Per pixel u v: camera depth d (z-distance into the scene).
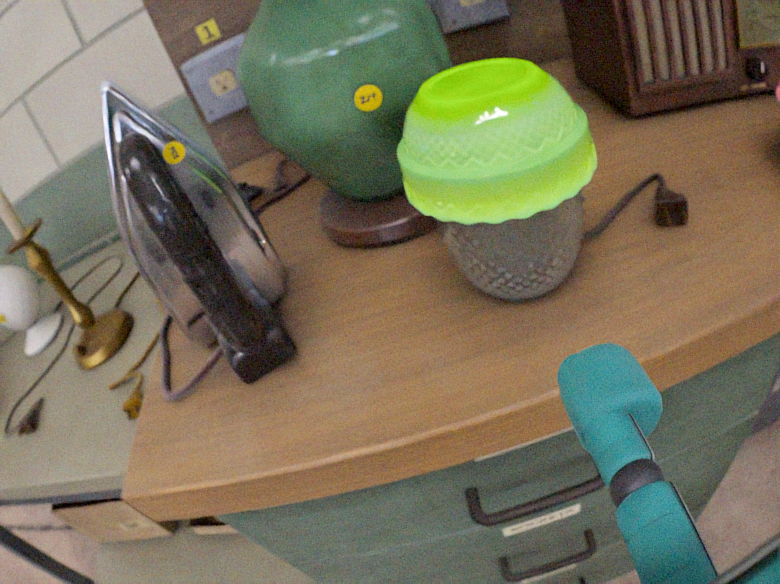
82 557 1.269
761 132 0.364
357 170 0.374
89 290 0.841
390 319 0.348
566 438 0.343
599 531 0.512
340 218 0.429
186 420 0.337
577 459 0.369
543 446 0.345
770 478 0.811
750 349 0.314
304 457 0.281
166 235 0.255
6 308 0.660
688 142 0.390
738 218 0.298
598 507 0.453
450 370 0.296
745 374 0.337
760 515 0.761
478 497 0.366
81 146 0.850
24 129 0.792
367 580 0.511
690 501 0.526
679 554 0.065
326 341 0.353
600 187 0.382
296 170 0.615
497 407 0.265
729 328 0.246
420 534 0.426
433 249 0.392
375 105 0.317
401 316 0.347
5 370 0.745
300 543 0.418
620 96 0.446
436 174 0.243
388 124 0.335
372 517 0.389
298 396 0.321
